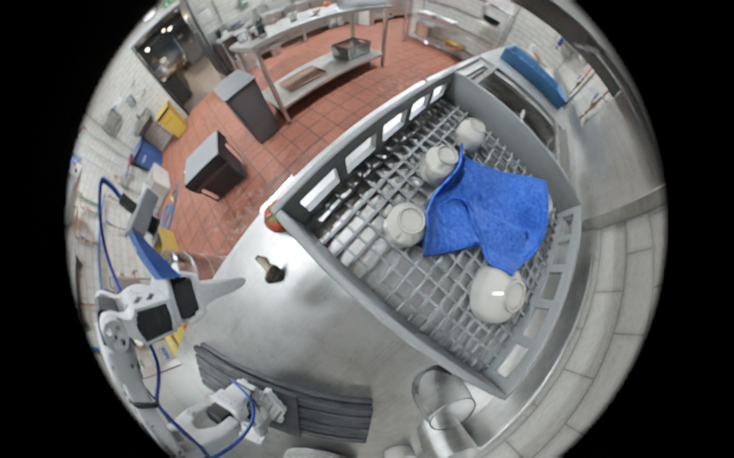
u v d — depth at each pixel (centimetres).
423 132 34.1
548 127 45.6
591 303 12.7
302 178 20.5
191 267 64.1
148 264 5.5
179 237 115.8
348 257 28.2
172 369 14.7
